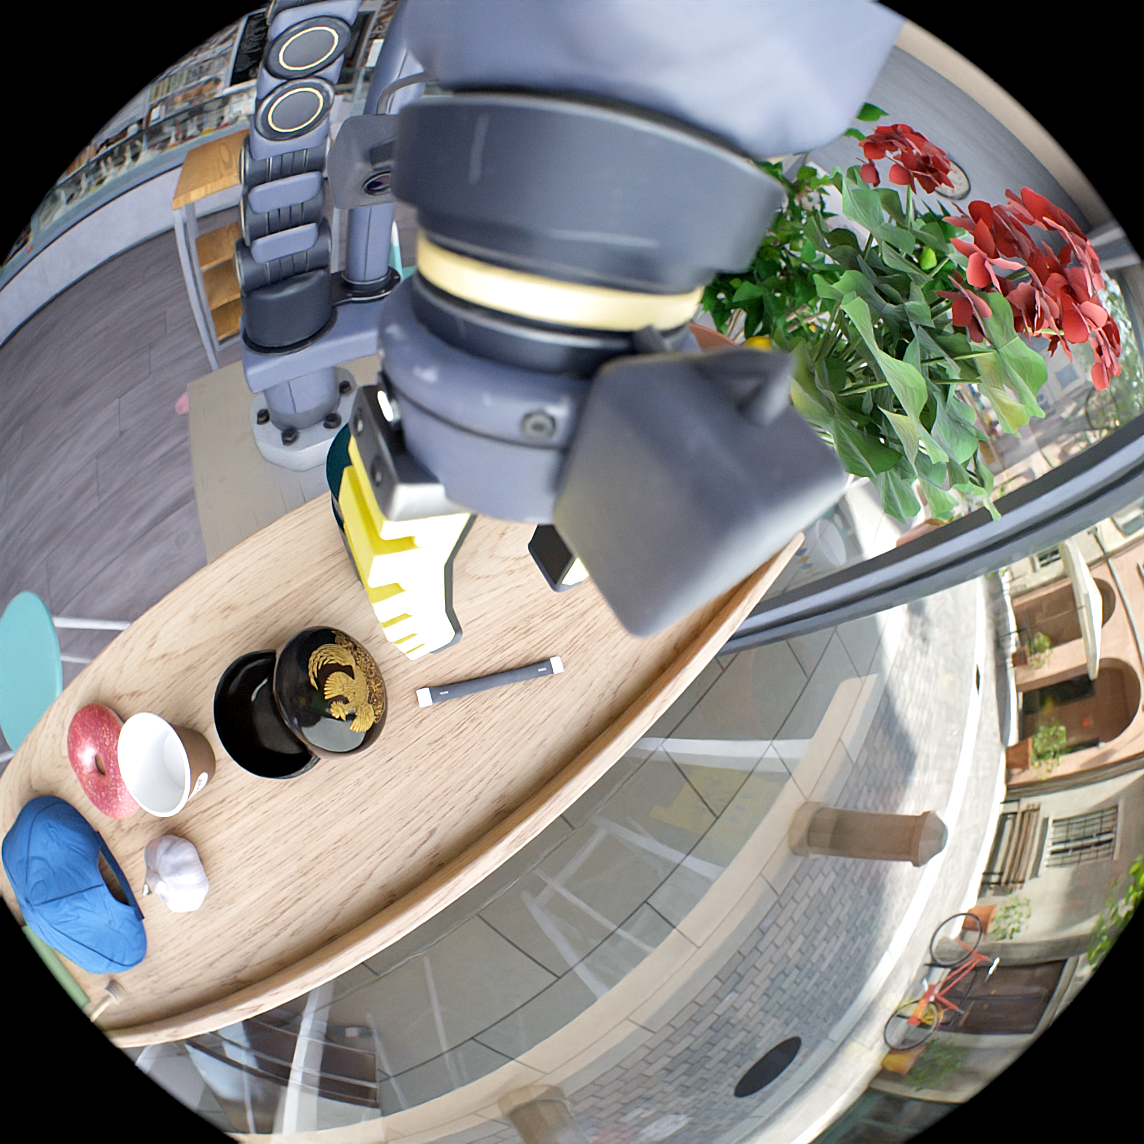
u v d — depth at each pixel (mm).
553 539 128
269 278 216
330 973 141
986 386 93
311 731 172
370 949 161
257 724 205
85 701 135
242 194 129
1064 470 170
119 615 757
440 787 246
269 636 230
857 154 1036
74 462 703
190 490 989
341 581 263
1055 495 180
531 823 234
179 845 132
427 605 90
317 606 250
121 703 156
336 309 322
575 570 132
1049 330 59
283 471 428
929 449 103
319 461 443
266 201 142
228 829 171
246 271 191
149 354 962
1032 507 209
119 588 776
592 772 261
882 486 164
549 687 300
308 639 195
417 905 187
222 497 383
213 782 178
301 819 199
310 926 169
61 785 91
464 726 267
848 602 458
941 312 105
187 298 1098
